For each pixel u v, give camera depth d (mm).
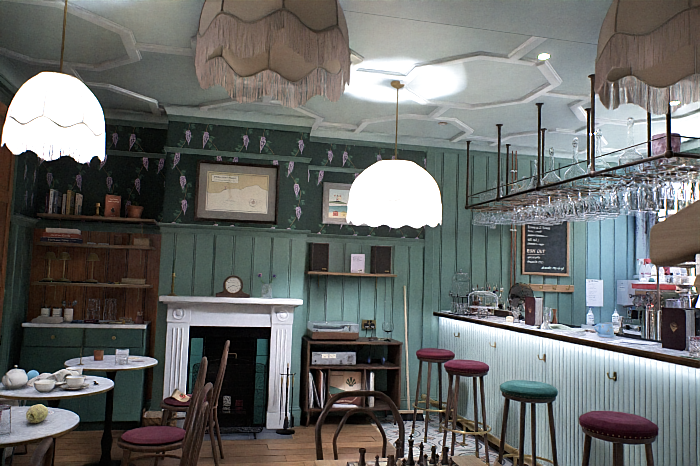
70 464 4029
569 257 6386
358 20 3342
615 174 3797
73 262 5295
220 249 5243
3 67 4253
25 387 3025
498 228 6227
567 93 4456
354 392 2491
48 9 3343
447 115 5205
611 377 3352
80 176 5360
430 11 3005
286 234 5368
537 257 6290
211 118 5294
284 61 1916
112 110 5382
